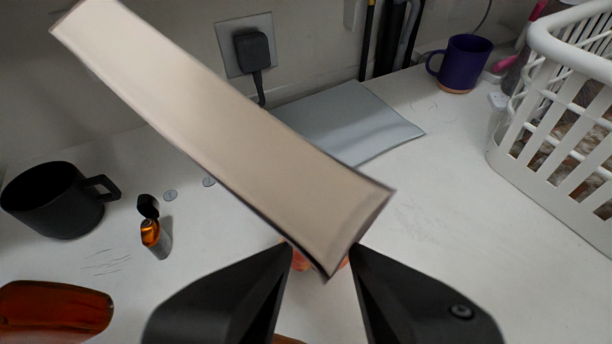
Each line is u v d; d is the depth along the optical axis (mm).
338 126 586
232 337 68
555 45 331
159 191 485
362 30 691
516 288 371
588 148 510
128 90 90
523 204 456
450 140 555
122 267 398
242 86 645
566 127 536
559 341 331
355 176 74
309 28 625
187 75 90
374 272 95
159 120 85
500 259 397
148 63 93
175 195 476
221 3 515
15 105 476
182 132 83
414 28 703
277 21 583
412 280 88
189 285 82
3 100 465
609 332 337
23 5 403
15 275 393
